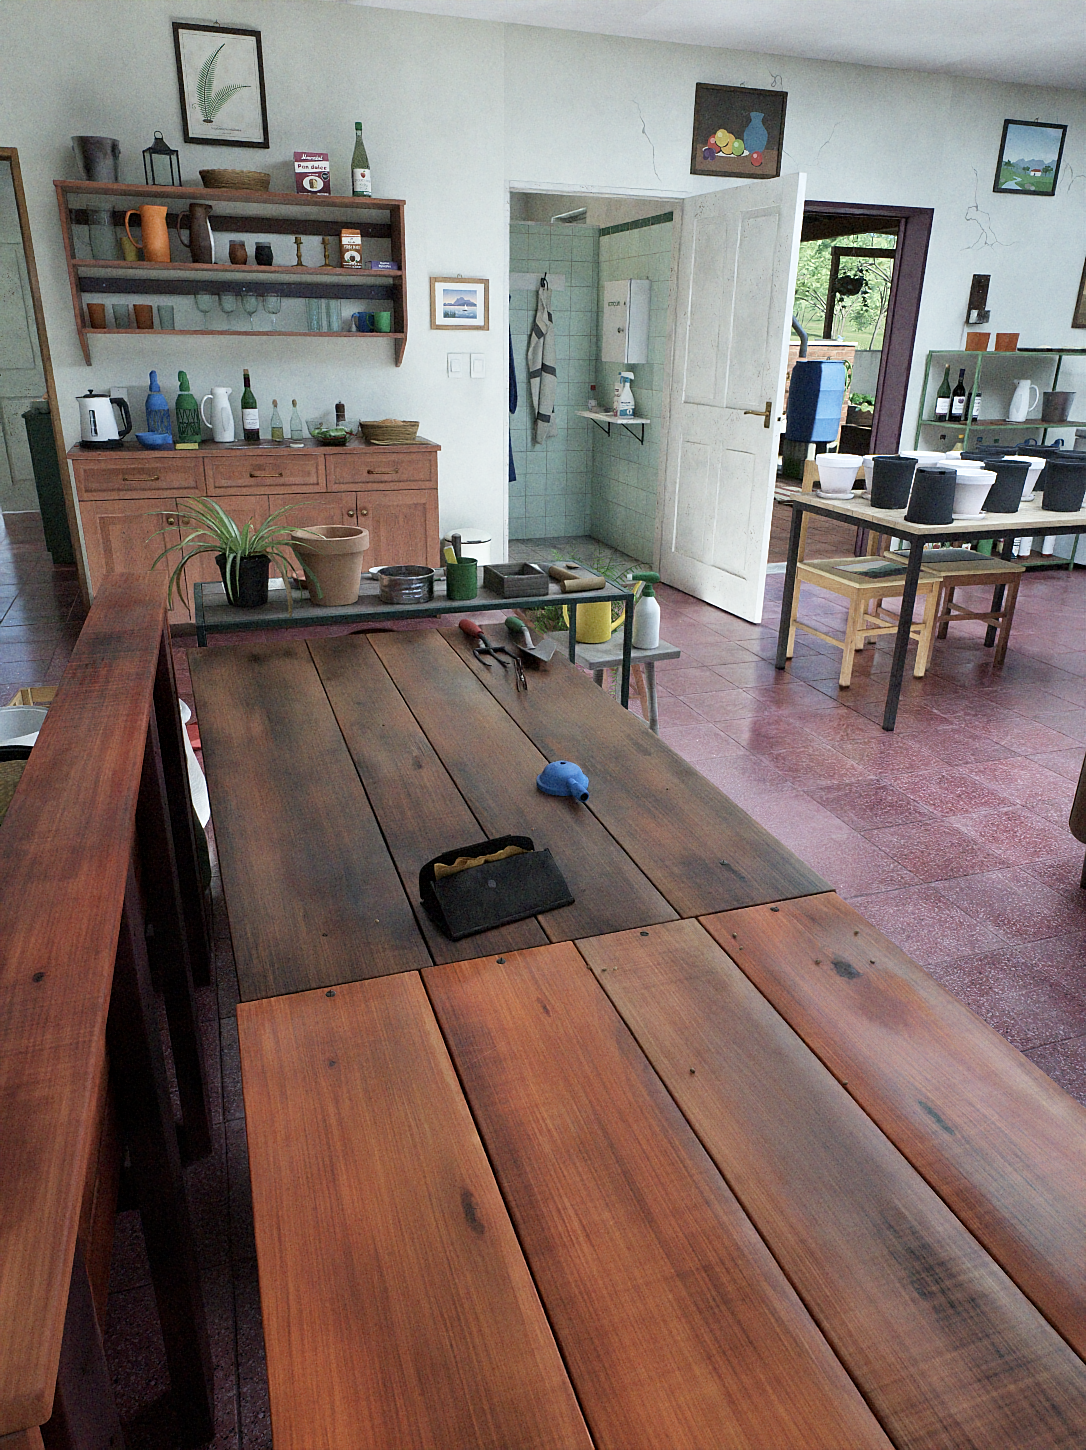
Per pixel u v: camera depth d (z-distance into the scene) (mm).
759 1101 827
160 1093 1086
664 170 4938
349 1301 651
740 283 4663
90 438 4247
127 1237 1555
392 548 4717
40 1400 448
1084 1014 2105
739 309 4697
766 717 3723
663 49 4734
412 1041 891
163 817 1468
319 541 2096
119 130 4152
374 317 4566
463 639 2070
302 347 4685
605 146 4806
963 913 2469
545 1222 711
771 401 4553
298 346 4678
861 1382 605
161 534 4362
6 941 772
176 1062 1625
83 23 3987
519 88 4591
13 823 955
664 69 4768
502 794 1378
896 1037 906
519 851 1138
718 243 4783
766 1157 770
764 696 3941
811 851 2756
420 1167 756
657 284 5645
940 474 3428
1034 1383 606
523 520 6854
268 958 1010
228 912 1088
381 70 4384
